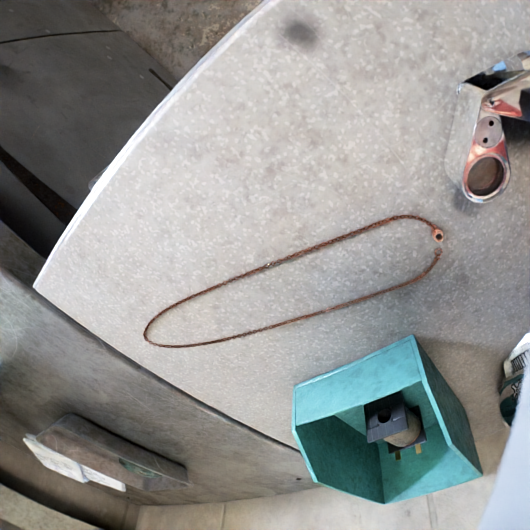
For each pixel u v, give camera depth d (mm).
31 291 225
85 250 192
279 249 183
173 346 239
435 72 120
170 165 156
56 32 474
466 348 227
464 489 309
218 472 423
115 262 196
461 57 114
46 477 577
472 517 276
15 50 365
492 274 183
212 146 150
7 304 233
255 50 122
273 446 345
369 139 143
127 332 236
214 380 265
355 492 243
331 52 121
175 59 844
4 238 223
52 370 290
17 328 253
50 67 418
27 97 353
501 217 159
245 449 356
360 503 393
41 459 502
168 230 179
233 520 511
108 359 262
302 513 440
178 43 815
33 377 308
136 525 664
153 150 152
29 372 302
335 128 141
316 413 226
